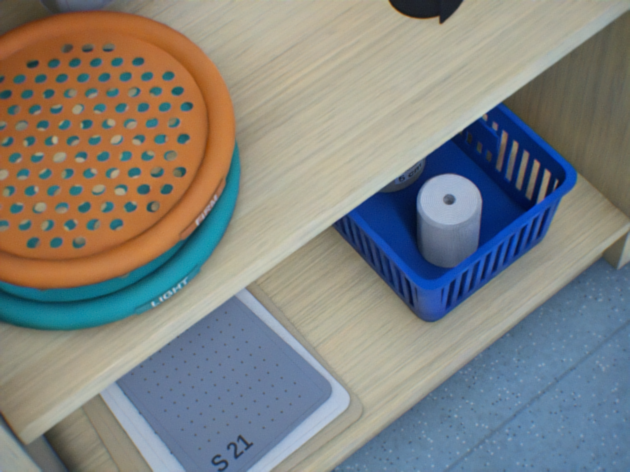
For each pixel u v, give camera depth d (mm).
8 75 711
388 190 1079
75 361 641
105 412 997
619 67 922
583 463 1047
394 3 739
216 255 667
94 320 639
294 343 1012
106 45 748
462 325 1015
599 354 1096
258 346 1009
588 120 1011
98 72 707
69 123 709
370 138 698
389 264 1045
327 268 1053
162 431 978
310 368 996
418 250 1050
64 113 693
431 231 989
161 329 646
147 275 650
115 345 644
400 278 1038
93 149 679
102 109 713
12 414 628
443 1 717
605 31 908
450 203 996
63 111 694
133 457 975
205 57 699
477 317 1018
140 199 660
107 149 678
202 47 741
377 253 996
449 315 1021
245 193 685
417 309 1000
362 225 957
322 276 1049
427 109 705
